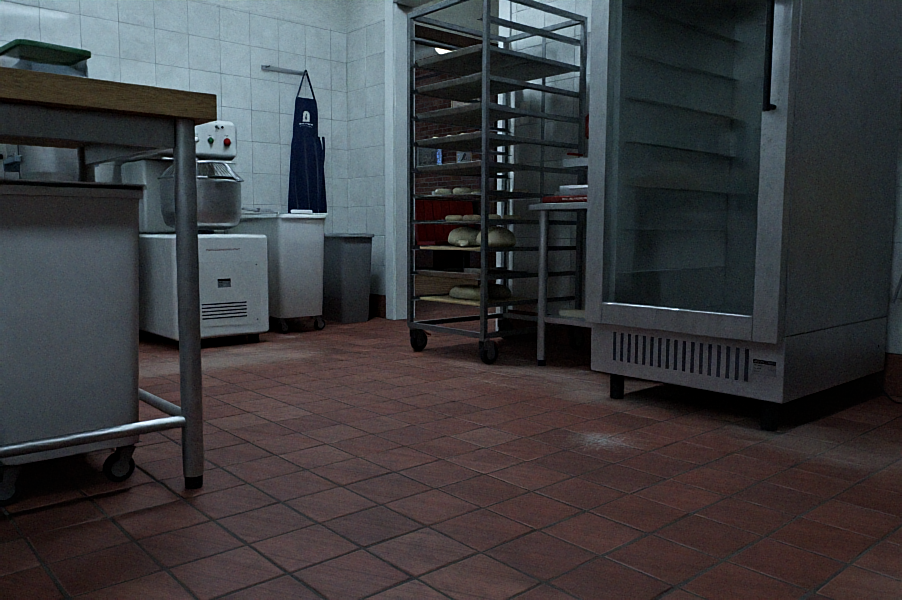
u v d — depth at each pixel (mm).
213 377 3018
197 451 1704
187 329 1671
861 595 1226
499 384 2900
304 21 4991
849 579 1283
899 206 2665
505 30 4041
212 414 2406
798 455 1991
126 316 1695
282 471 1841
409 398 2648
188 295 1665
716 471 1856
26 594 1216
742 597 1218
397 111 4856
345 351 3672
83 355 1644
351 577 1280
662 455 1992
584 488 1728
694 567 1325
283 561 1340
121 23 4226
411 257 3634
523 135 4011
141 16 4295
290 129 4981
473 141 3374
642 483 1765
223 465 1887
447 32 5801
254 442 2090
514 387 2845
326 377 3019
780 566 1331
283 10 4884
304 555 1365
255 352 3628
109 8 4178
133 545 1406
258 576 1283
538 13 3881
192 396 1688
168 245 3603
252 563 1332
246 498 1655
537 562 1342
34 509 1584
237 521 1526
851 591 1240
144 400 1912
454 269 3789
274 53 4865
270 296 4305
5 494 1596
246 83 4751
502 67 3571
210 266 3703
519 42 3993
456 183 11400
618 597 1214
